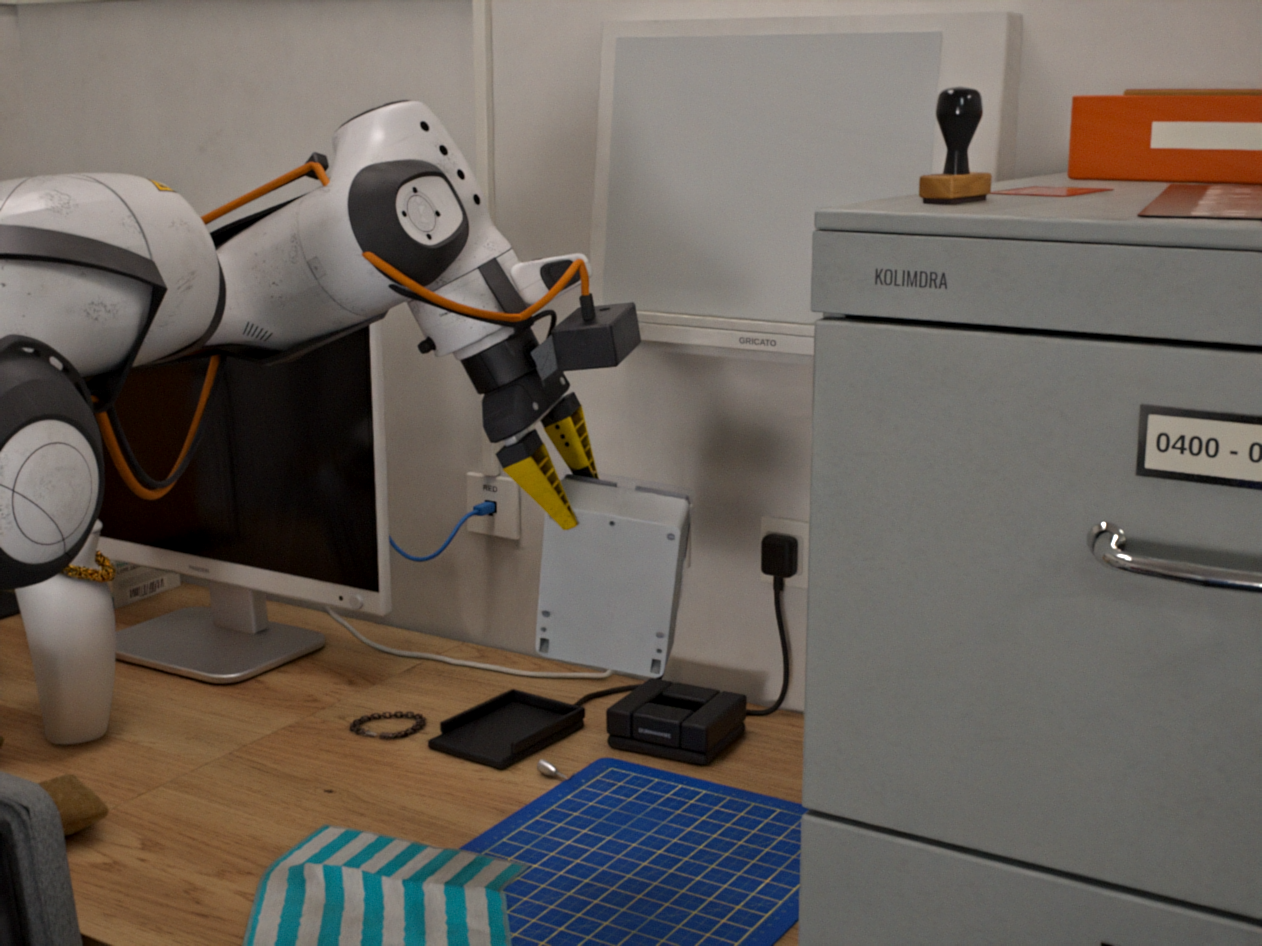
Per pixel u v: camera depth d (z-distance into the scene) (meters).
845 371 0.916
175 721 1.675
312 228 1.081
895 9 1.507
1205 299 0.807
